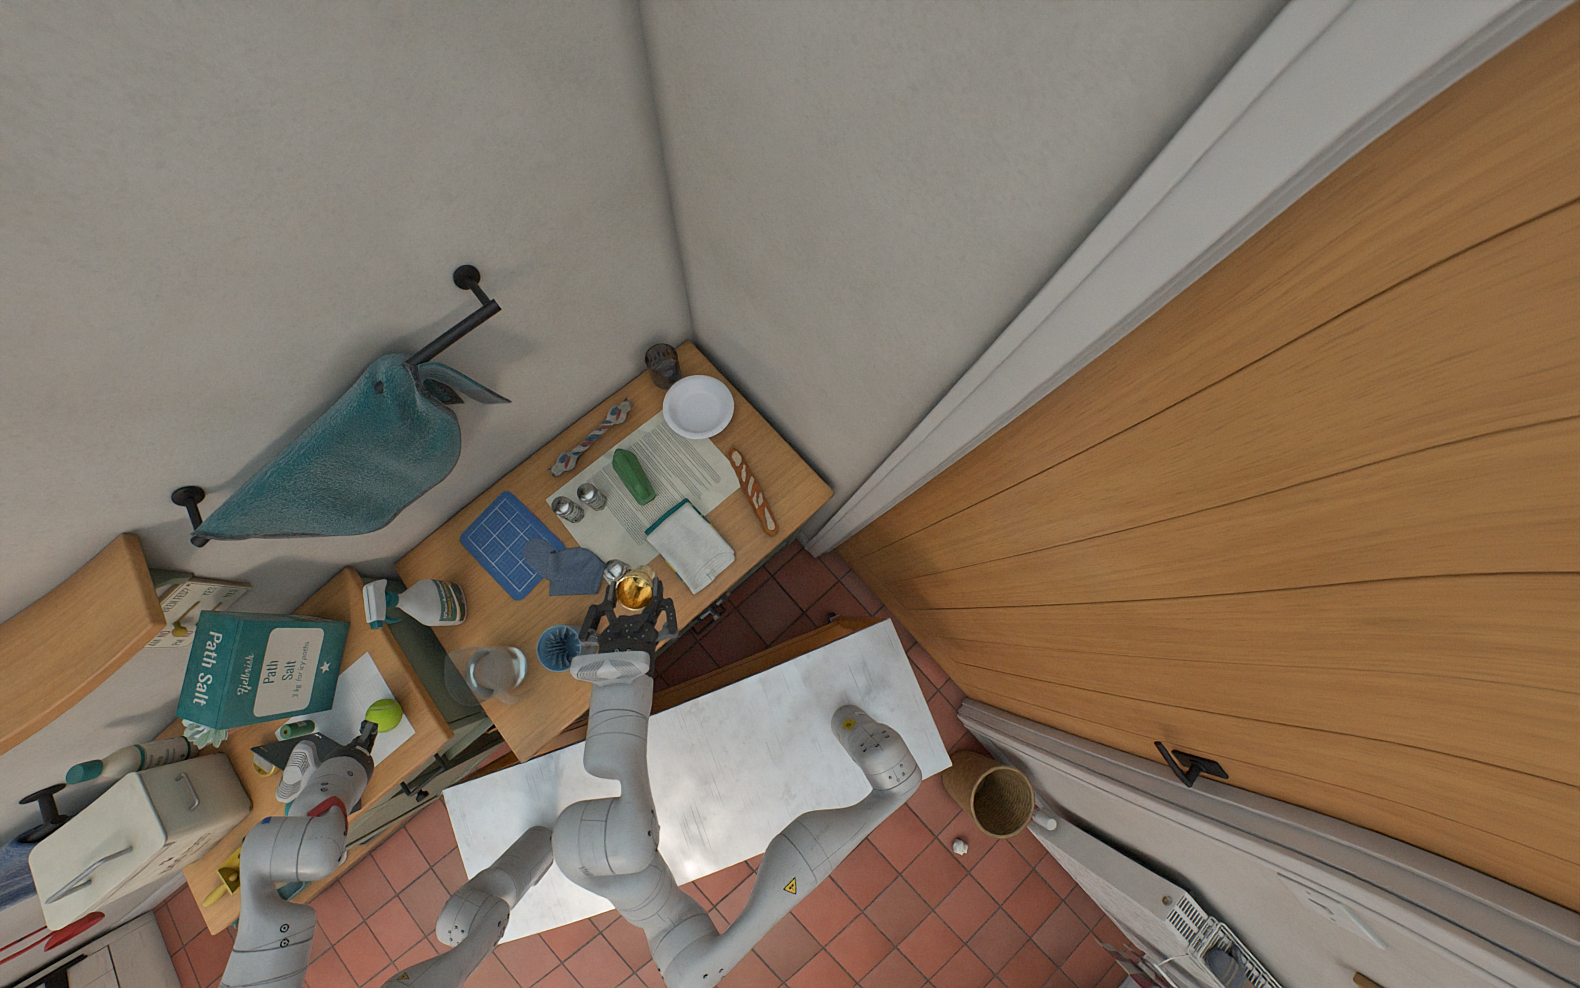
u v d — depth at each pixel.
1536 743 0.282
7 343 0.306
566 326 0.850
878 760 0.693
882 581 1.560
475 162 0.510
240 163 0.341
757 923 0.523
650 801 0.417
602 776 0.445
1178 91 0.205
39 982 1.102
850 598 1.762
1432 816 0.376
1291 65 0.156
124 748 0.645
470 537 1.026
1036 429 0.560
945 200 0.380
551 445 1.095
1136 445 0.453
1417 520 0.264
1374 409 0.253
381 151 0.427
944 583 1.138
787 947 1.421
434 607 0.871
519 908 0.875
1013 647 1.050
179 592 0.596
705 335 1.124
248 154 0.341
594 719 0.466
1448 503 0.244
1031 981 1.383
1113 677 0.772
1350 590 0.333
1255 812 0.584
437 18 0.367
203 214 0.346
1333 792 0.466
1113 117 0.240
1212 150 0.201
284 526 0.595
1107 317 0.318
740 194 0.612
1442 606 0.276
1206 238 0.232
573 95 0.525
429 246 0.551
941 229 0.405
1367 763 0.404
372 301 0.549
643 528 1.046
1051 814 1.363
